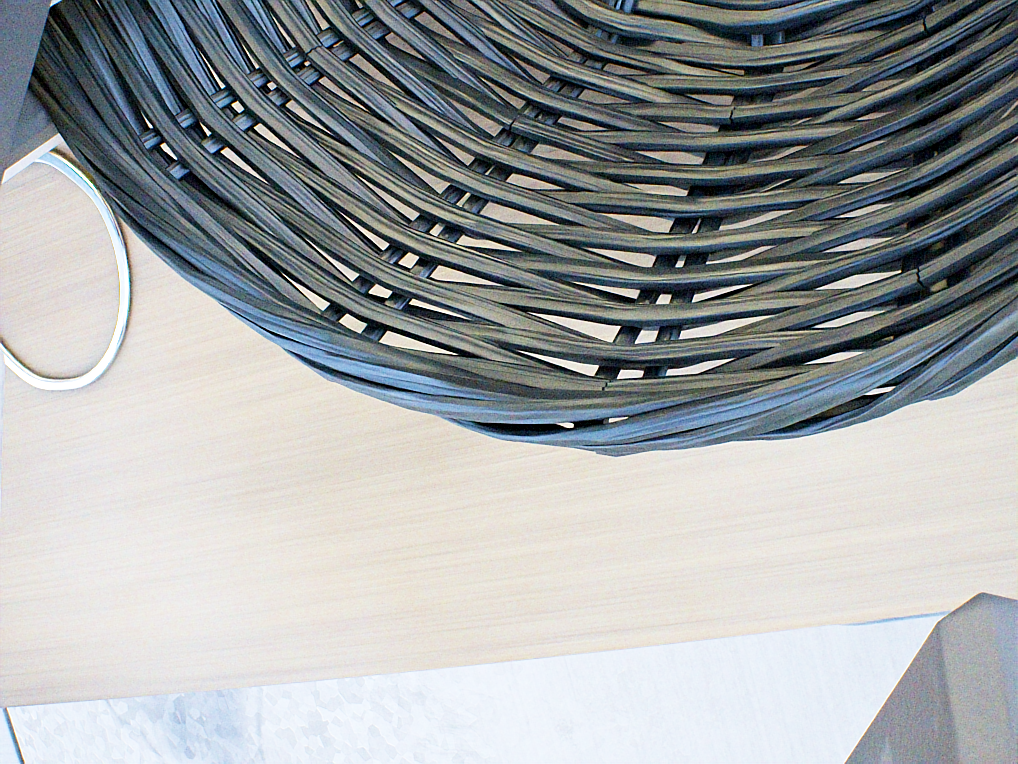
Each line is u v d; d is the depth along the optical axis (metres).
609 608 0.318
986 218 0.221
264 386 0.354
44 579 0.406
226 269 0.264
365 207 0.271
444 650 0.342
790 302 0.231
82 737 1.775
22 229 0.386
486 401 0.240
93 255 0.374
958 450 0.274
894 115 0.242
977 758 0.077
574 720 1.413
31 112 0.278
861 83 0.256
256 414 0.357
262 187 0.277
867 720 1.263
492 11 0.293
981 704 0.079
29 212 0.383
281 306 0.260
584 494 0.316
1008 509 0.271
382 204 0.275
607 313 0.245
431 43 0.289
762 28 0.271
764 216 0.285
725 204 0.251
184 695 1.670
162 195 0.271
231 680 0.378
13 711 1.833
